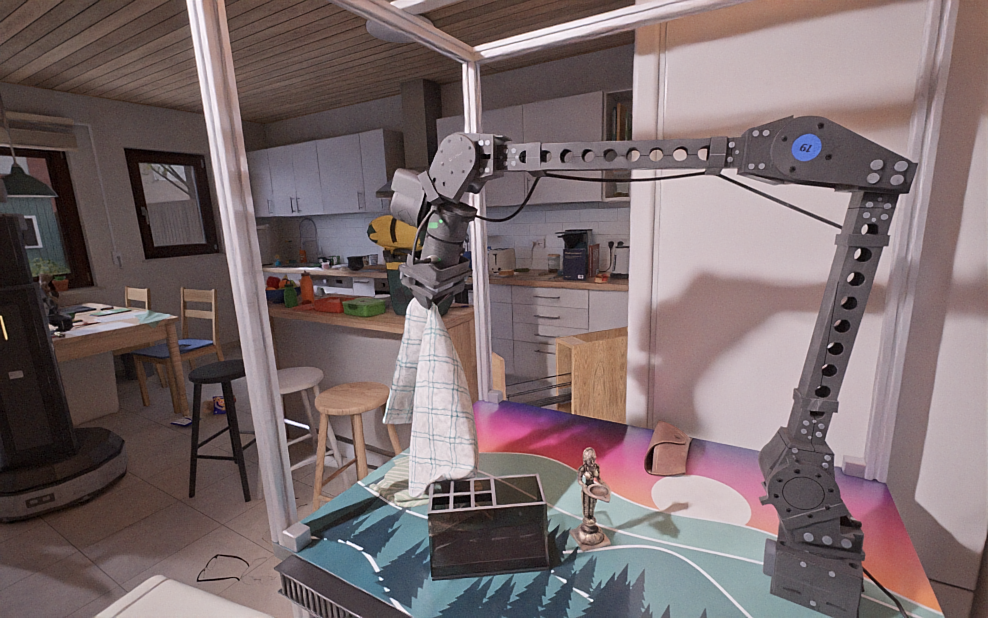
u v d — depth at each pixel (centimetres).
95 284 411.5
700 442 95.3
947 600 83.8
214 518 216.7
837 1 75.7
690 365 99.1
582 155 59.2
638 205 98.2
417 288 67.2
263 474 67.8
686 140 52.3
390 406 73.4
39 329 216.4
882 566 61.3
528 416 110.5
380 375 238.6
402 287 211.7
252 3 240.2
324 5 245.7
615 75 326.1
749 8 81.8
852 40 75.6
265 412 64.9
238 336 522.1
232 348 512.6
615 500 77.3
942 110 66.9
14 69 324.6
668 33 89.0
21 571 187.3
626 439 97.7
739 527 69.7
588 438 98.7
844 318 50.8
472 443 69.0
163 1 234.6
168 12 246.9
